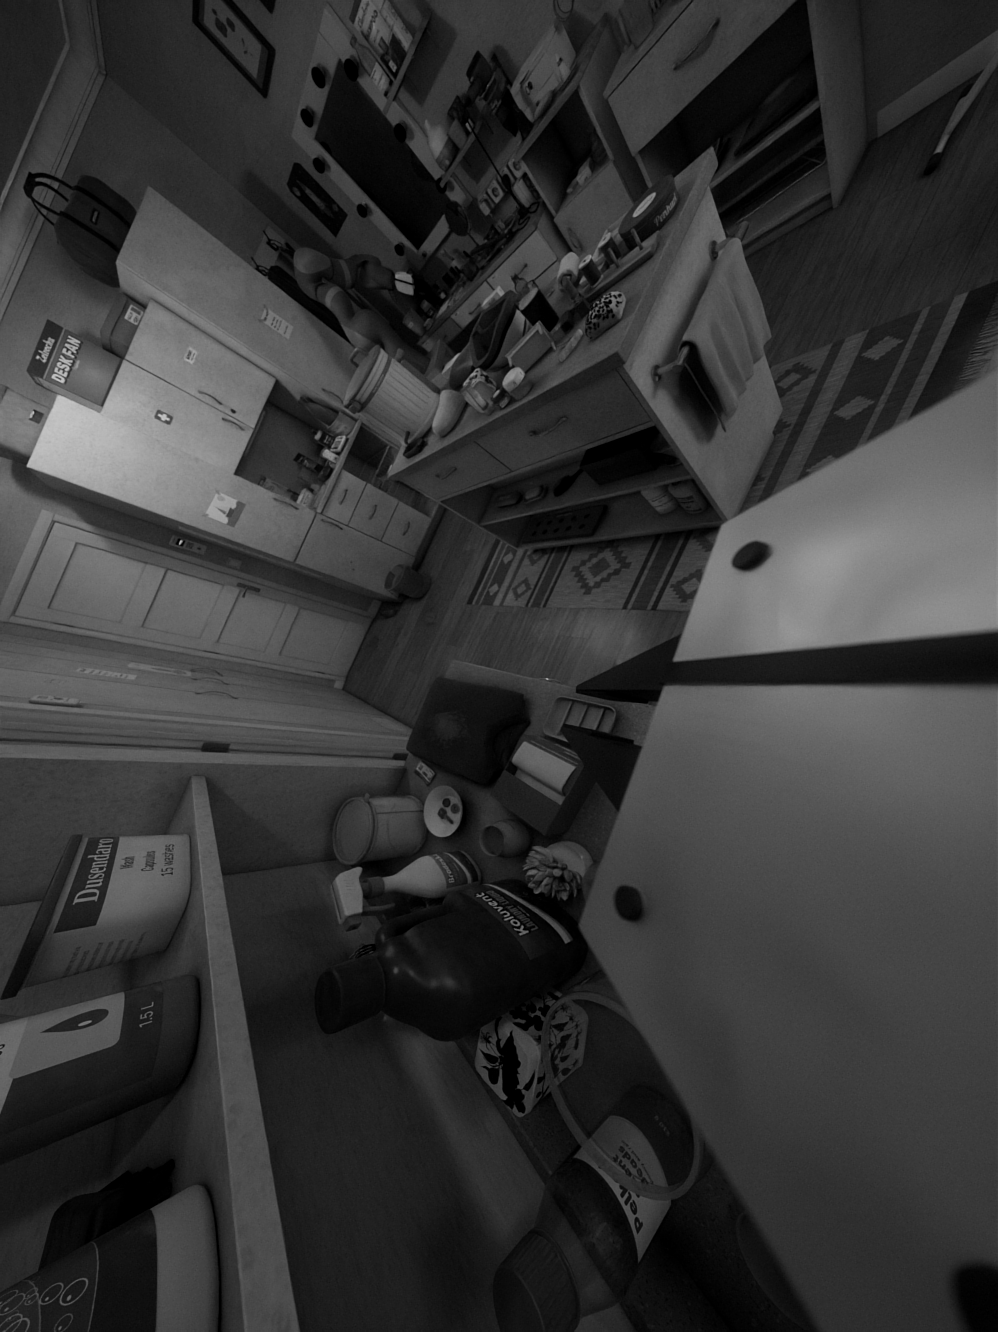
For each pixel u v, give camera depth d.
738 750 0.053
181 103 2.024
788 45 1.409
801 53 1.419
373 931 0.666
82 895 0.364
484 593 2.517
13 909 0.535
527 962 0.410
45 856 0.547
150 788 0.599
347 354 2.551
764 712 0.051
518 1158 0.400
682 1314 0.312
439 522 3.355
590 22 1.472
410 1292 0.299
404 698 2.830
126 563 2.582
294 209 2.400
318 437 2.780
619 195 1.738
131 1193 0.225
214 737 1.566
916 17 1.303
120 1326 0.155
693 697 0.066
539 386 1.010
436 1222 0.339
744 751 0.052
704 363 0.919
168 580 2.737
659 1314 0.309
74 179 2.021
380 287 2.325
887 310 1.333
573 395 0.993
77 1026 0.256
